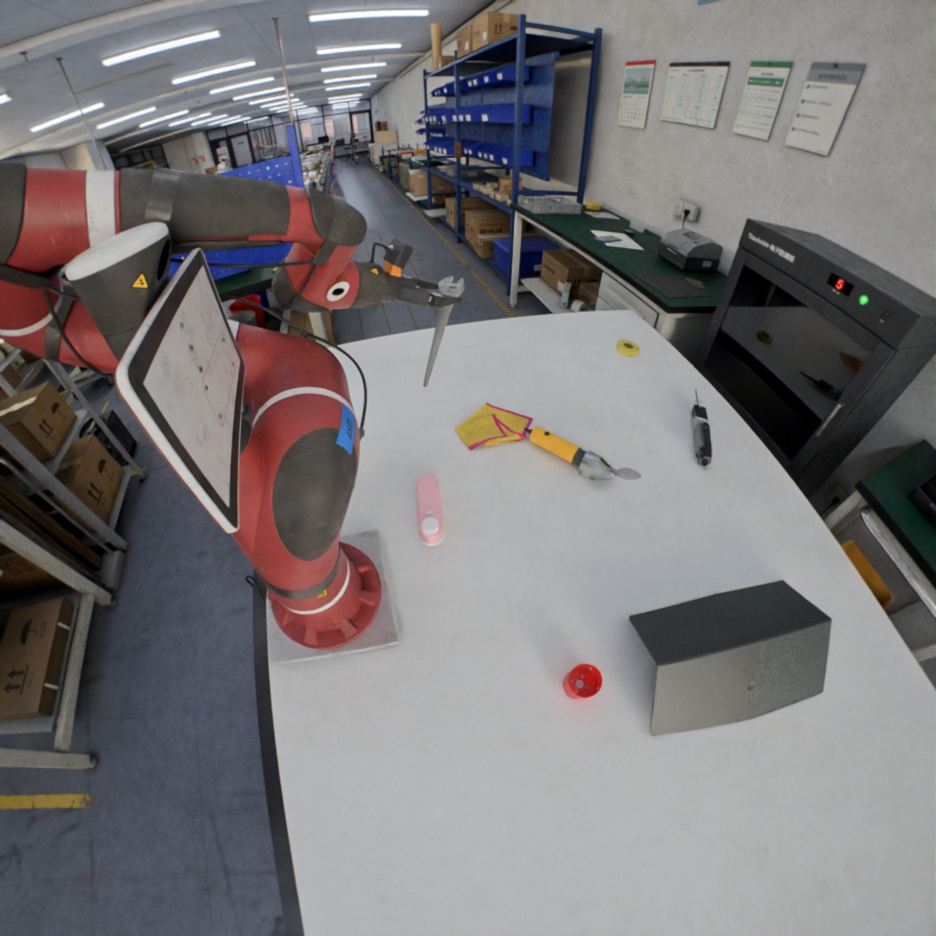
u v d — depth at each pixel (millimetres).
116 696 1028
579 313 1323
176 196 257
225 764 942
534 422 947
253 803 871
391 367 1103
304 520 381
